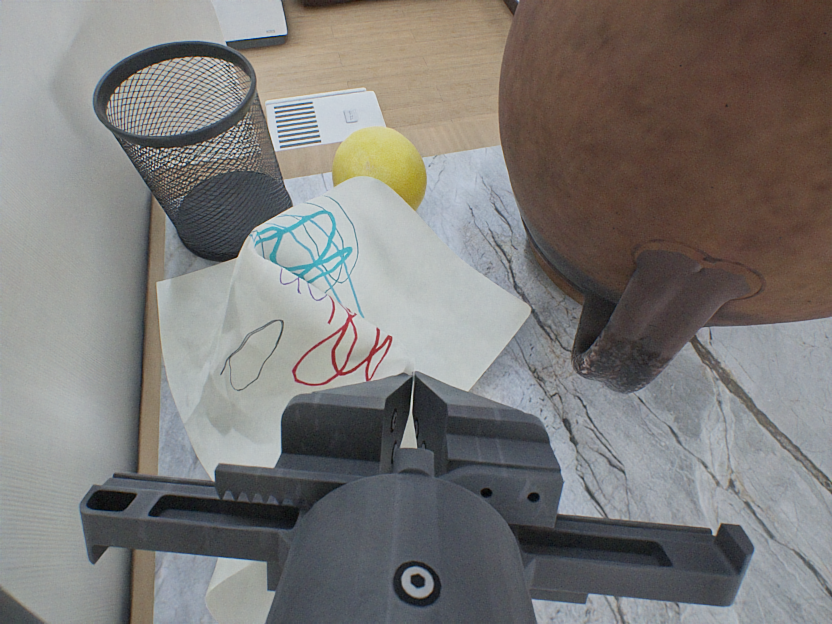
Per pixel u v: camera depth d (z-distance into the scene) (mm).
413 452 106
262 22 1863
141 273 290
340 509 95
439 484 99
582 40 151
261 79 1860
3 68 193
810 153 122
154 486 123
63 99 237
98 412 212
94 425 207
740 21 118
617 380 205
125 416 235
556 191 183
